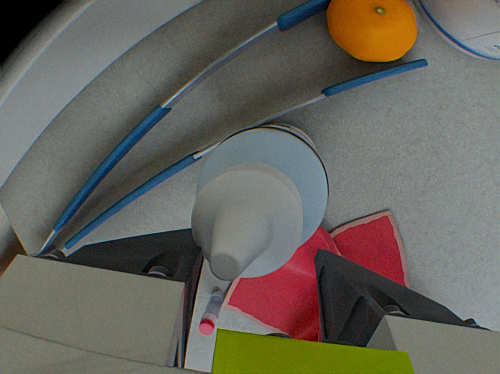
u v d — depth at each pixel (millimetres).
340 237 262
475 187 238
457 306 294
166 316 57
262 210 88
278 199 89
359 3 135
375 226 257
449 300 291
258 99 211
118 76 194
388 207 250
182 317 69
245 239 75
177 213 254
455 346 72
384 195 246
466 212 249
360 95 208
